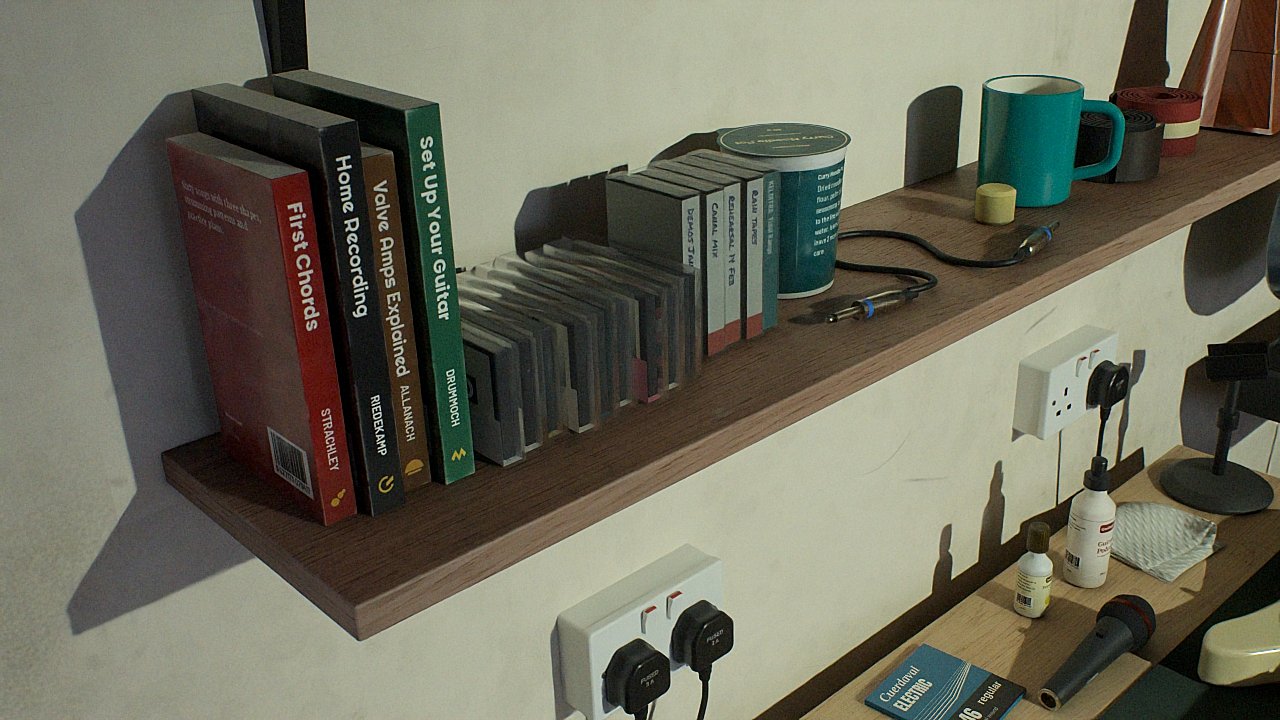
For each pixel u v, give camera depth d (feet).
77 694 2.313
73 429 2.164
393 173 1.924
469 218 2.615
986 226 3.299
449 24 2.448
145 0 2.042
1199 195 3.483
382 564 1.924
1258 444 6.504
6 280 2.018
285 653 2.611
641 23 2.786
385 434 2.019
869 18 3.328
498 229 2.676
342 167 1.827
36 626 2.221
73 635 2.274
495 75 2.557
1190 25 4.616
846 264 3.030
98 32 2.006
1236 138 4.017
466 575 1.957
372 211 1.918
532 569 3.047
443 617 2.890
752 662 3.829
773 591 3.797
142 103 2.086
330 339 1.932
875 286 2.928
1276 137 4.012
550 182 2.738
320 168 1.815
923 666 3.966
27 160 1.988
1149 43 4.439
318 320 1.908
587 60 2.711
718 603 3.396
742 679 3.818
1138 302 4.996
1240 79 4.025
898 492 4.137
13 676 2.218
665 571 3.313
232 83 2.182
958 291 2.882
